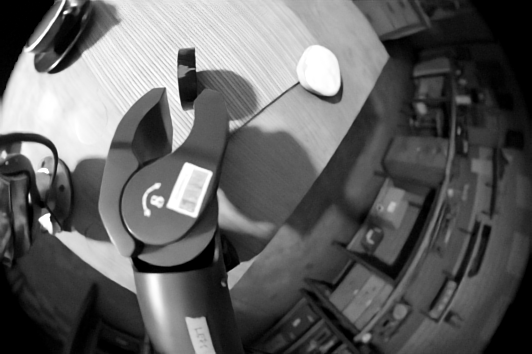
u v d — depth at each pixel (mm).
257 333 1499
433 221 847
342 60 275
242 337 1427
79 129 132
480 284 417
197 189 79
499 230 434
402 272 868
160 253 73
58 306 484
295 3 209
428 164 1095
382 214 1434
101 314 753
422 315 763
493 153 677
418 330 692
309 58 207
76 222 148
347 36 269
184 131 198
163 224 68
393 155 1505
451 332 404
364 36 290
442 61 1258
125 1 96
